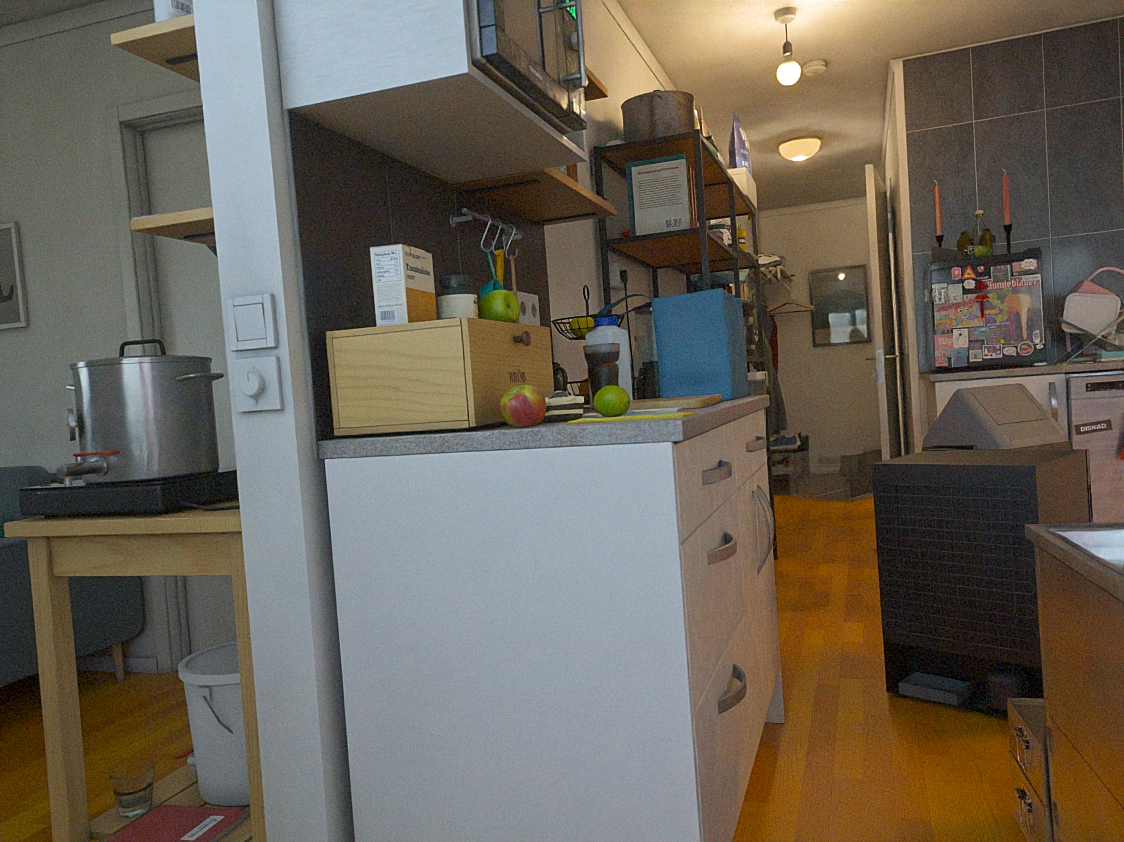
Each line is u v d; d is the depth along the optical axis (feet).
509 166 6.135
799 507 20.206
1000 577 7.508
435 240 6.184
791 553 15.152
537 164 6.136
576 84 5.532
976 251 13.024
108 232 10.758
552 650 4.336
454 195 6.535
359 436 4.807
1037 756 5.353
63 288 11.042
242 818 5.657
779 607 11.726
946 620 7.869
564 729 4.340
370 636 4.676
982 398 10.702
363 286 5.251
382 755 4.694
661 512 4.113
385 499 4.598
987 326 12.544
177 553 5.200
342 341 4.721
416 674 4.597
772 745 7.414
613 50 11.358
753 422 7.017
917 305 14.476
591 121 10.210
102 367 5.315
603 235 10.038
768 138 18.532
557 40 5.253
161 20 4.962
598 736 4.283
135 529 5.165
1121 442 11.836
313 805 4.698
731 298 7.240
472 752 4.516
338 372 4.741
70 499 5.401
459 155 5.765
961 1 12.311
